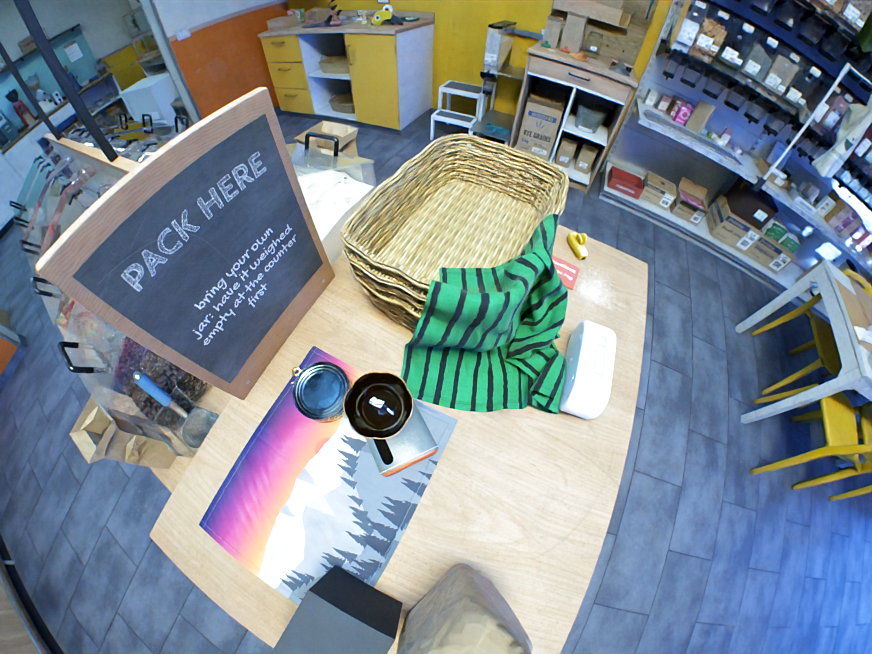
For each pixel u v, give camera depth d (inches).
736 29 38.43
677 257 71.24
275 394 16.34
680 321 60.14
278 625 9.76
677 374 53.20
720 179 69.26
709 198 75.69
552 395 15.33
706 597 30.17
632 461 44.43
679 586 32.13
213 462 13.83
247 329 14.39
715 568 32.76
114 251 6.69
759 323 61.25
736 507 38.22
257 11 71.50
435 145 18.96
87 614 20.26
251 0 66.84
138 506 34.20
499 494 14.23
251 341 15.00
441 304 12.53
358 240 15.66
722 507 38.61
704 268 70.07
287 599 10.60
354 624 7.93
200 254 10.13
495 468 14.94
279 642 7.11
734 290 66.75
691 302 63.30
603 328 16.52
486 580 11.51
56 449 34.94
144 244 7.67
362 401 14.38
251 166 10.72
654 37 52.50
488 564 12.31
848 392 49.47
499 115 89.23
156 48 103.87
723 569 32.37
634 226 76.21
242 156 10.07
